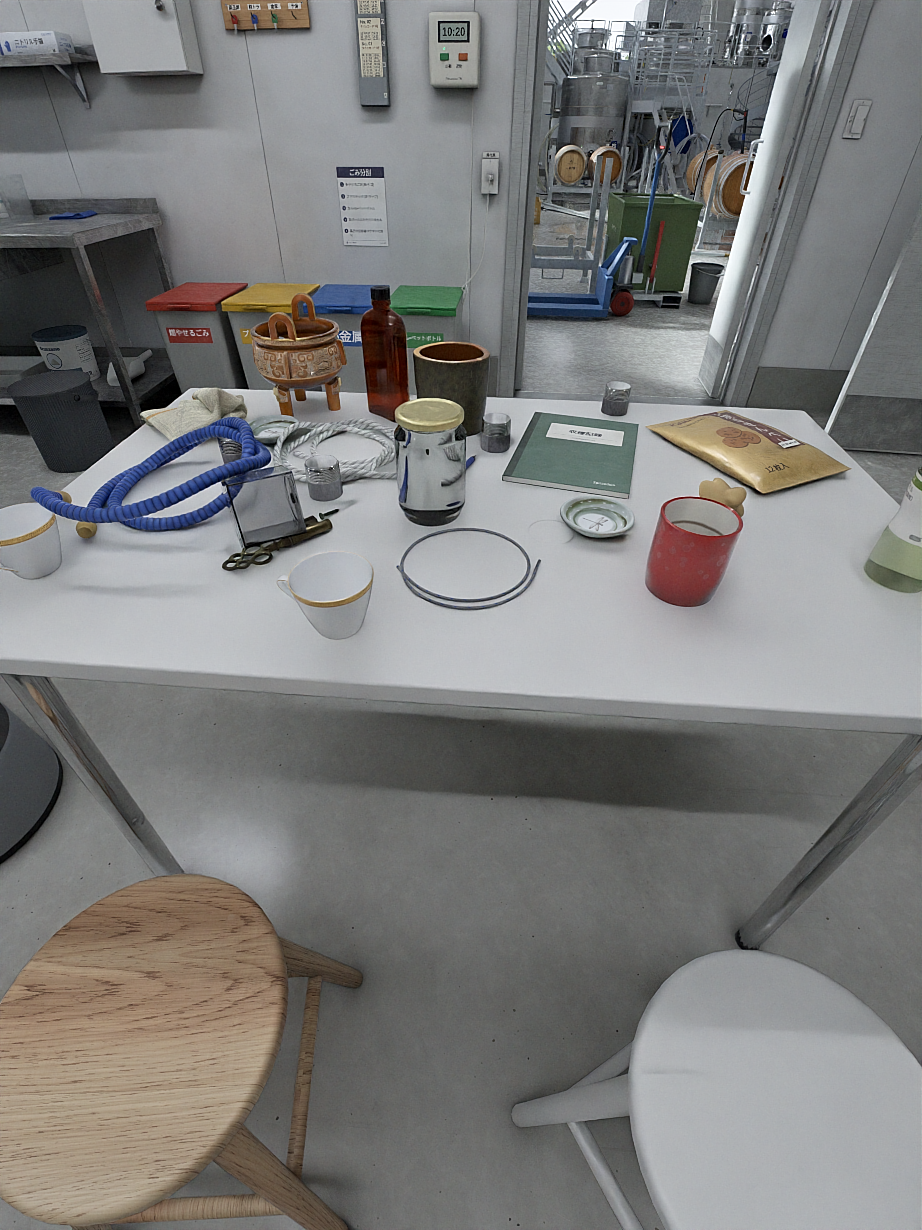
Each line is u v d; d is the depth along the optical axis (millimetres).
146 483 838
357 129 2394
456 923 1062
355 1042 918
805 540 732
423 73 2259
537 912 1078
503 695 533
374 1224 758
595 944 1035
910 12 2020
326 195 2560
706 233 8751
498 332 2888
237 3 2145
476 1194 782
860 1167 478
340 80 2292
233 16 2159
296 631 592
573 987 982
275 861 1150
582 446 922
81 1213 452
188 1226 752
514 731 1405
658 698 526
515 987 981
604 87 11993
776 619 612
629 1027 936
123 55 2168
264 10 2154
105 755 1340
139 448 930
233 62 2277
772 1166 480
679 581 604
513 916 1072
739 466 845
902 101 2184
